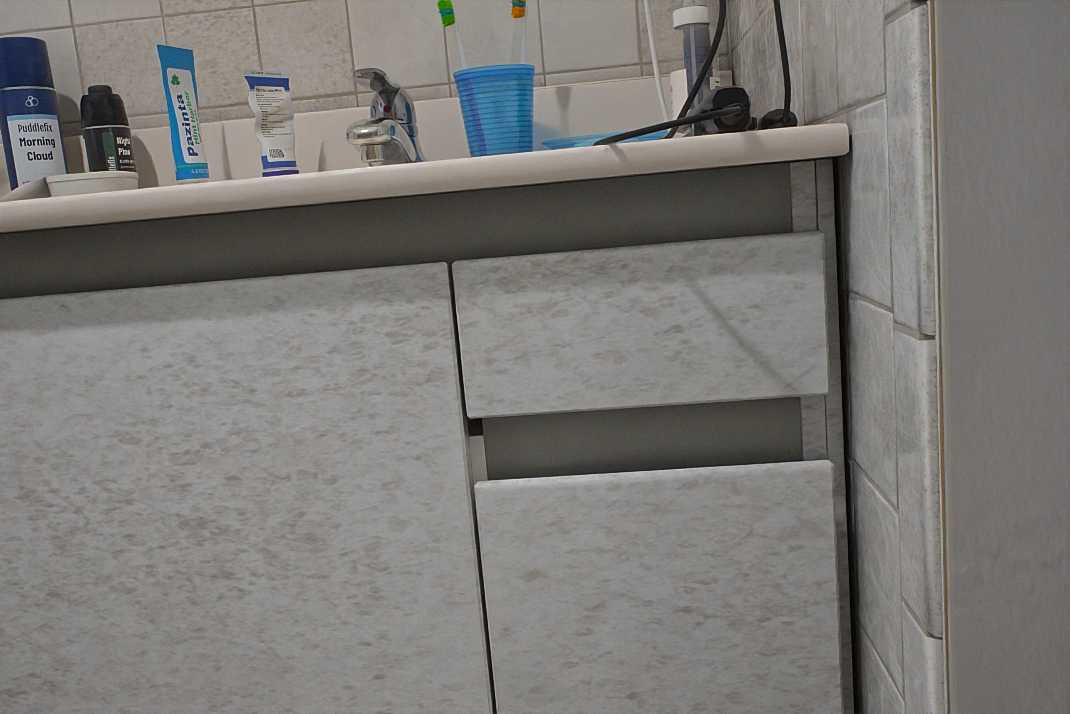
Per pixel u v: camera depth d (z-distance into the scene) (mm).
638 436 655
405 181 600
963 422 469
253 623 678
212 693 690
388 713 681
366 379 642
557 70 1137
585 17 1124
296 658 680
